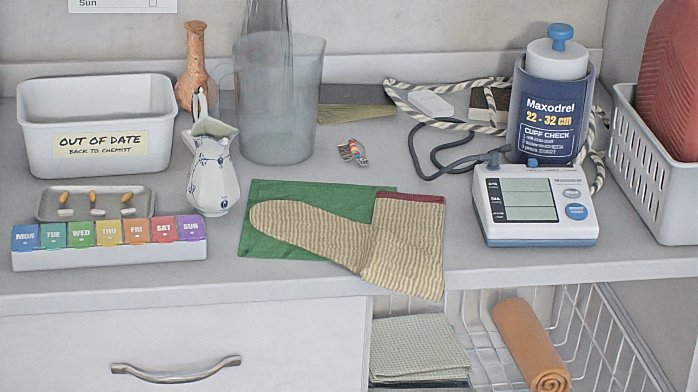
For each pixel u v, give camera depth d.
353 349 1.595
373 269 1.517
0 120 1.840
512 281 1.571
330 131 1.856
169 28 1.907
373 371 1.979
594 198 1.720
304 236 1.591
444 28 1.980
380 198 1.681
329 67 1.969
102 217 1.620
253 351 1.572
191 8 1.898
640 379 1.900
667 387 1.796
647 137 1.642
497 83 1.934
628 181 1.711
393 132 1.862
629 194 1.709
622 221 1.671
